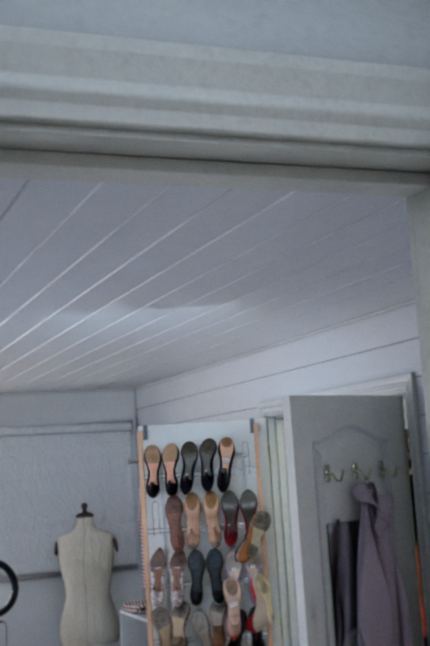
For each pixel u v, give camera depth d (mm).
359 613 3419
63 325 3893
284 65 776
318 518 3474
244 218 2409
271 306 3755
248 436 4939
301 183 843
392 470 3767
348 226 2559
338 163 836
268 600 4611
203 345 4788
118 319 3832
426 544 3721
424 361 914
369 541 3483
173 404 6218
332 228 2570
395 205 2377
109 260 2780
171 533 4749
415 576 3769
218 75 756
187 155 789
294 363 4722
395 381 3902
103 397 6812
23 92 700
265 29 795
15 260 2705
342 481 3578
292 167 830
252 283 3263
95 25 743
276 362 4896
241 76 763
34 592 6459
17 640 6378
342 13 824
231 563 4732
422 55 847
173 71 743
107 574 6162
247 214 2373
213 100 751
